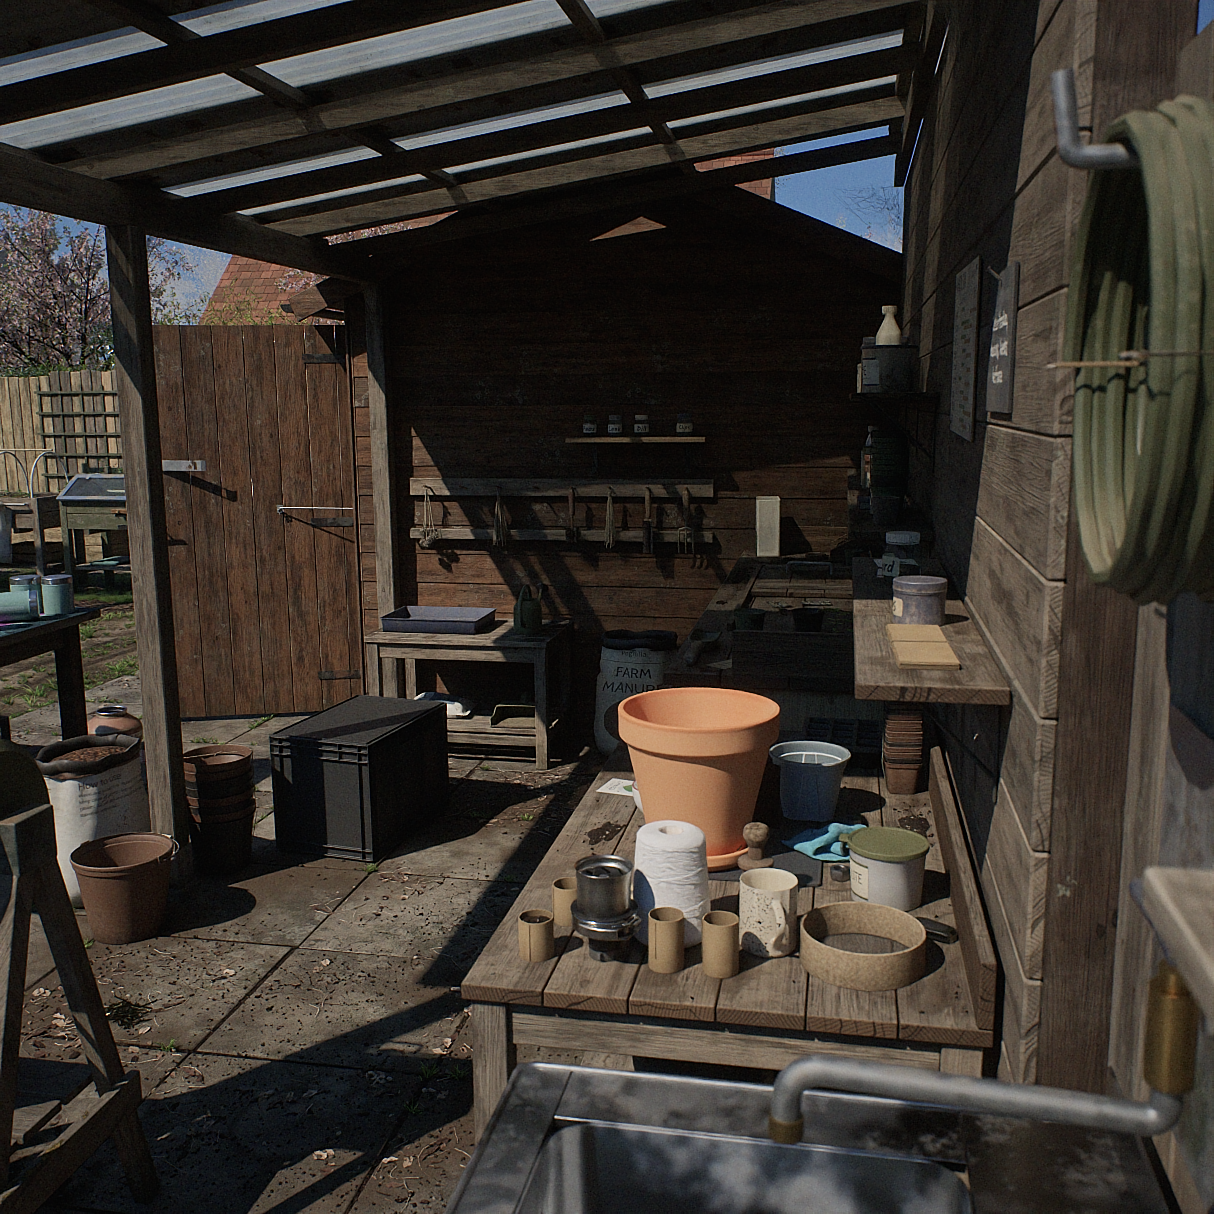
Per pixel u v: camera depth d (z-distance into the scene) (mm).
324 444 5796
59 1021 3073
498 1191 1060
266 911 3722
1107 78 1160
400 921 3643
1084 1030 1325
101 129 3317
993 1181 1067
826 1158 1114
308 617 5925
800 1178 1122
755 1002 1547
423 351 5462
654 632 5345
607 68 3076
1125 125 775
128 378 3546
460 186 4463
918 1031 1489
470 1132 2591
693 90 3643
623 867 1679
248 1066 2857
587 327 5294
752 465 5254
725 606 3875
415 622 5214
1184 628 1069
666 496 5328
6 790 2033
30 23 2543
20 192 3016
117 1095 2215
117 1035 3002
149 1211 2351
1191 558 756
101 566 9839
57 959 2112
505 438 5456
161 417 5661
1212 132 720
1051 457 1240
